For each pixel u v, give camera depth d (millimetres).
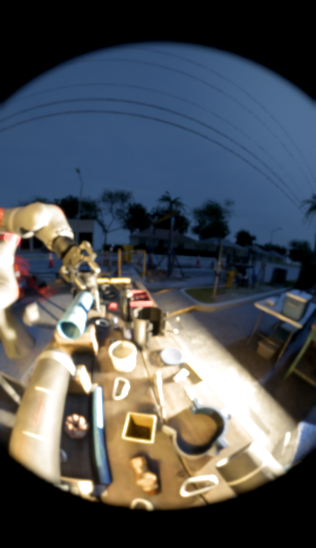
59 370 276
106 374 472
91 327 579
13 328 431
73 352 531
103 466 101
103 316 944
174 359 596
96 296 868
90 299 772
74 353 534
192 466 124
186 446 197
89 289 800
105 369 499
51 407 161
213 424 264
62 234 339
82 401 316
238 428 225
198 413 312
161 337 788
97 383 416
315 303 1288
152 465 134
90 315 907
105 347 644
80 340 531
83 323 545
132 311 1058
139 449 185
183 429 259
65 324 541
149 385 447
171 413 324
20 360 410
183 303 2919
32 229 286
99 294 1382
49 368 255
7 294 413
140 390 419
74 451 124
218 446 163
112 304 1109
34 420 100
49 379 225
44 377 220
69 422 209
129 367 508
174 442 191
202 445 193
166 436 236
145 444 205
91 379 443
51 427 115
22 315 1326
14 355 403
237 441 177
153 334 813
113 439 206
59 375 262
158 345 712
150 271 6767
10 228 316
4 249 375
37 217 279
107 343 679
